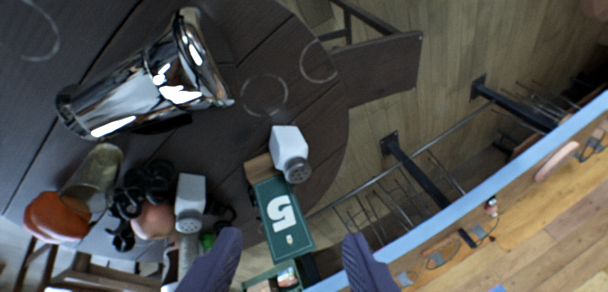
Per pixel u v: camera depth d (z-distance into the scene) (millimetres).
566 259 2055
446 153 2874
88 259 1015
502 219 2611
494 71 2142
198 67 173
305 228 308
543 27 1974
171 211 355
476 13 1585
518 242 2377
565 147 1312
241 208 478
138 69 178
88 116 194
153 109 201
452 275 2501
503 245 2436
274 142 358
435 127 2382
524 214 2520
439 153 2795
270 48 291
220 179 406
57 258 1691
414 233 1344
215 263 101
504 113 2825
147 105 195
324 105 382
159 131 284
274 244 300
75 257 985
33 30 182
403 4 1357
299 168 317
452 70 1908
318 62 328
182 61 168
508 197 1570
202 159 364
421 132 2341
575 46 2450
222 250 112
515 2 1639
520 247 2338
